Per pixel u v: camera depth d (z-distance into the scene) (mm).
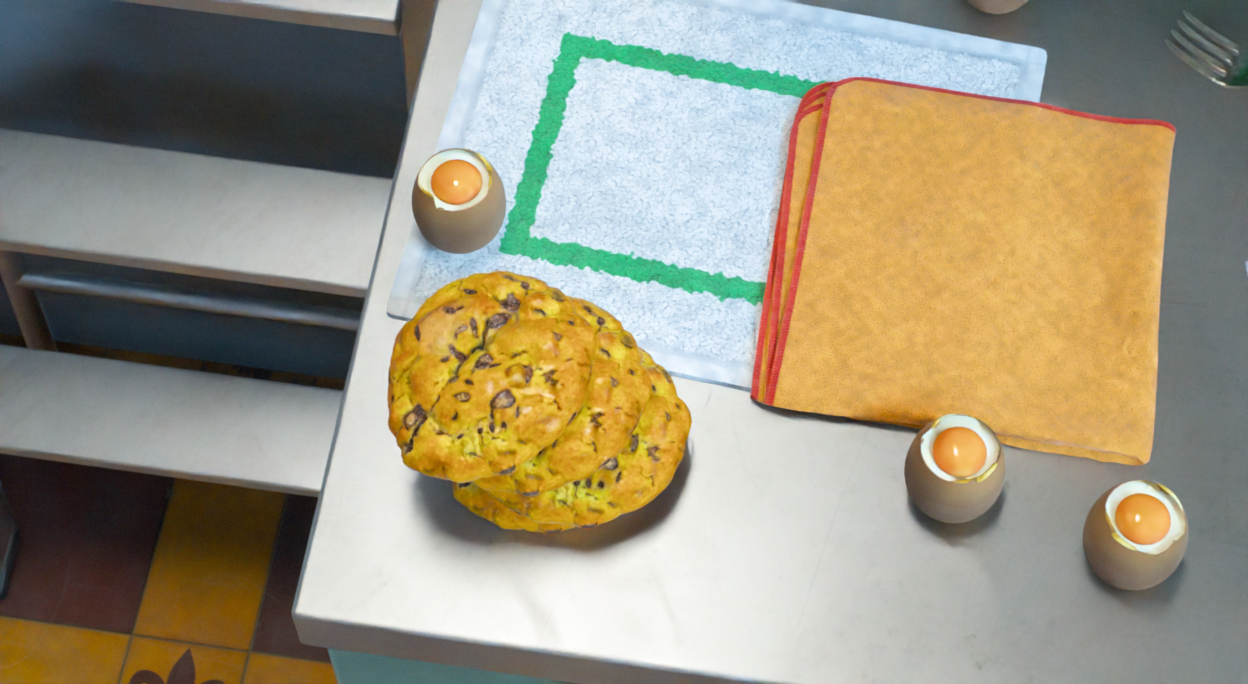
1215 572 1012
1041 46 1149
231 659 1890
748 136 1116
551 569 1010
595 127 1118
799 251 1075
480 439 939
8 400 1727
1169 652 994
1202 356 1065
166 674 1884
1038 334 1058
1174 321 1073
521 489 960
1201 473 1036
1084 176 1102
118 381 1730
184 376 1730
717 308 1070
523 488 960
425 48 1146
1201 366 1062
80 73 1657
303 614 999
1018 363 1050
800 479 1032
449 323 955
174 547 1938
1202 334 1070
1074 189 1098
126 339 2012
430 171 1055
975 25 1155
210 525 1948
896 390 1040
